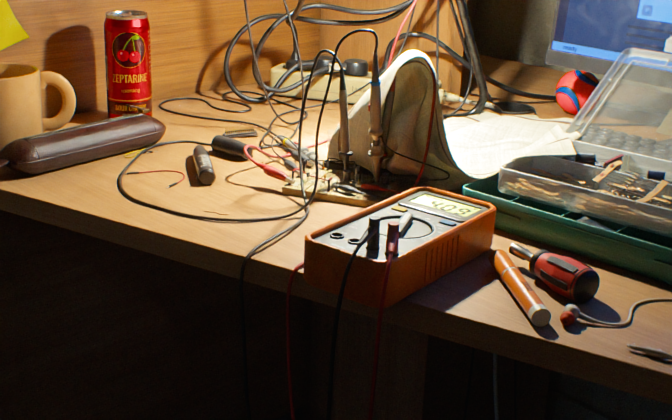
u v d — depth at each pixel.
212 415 1.680
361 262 0.784
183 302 1.562
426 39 1.454
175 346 1.576
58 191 1.036
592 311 0.802
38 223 1.336
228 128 1.289
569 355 0.745
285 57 1.574
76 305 1.418
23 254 1.333
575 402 1.947
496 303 0.811
